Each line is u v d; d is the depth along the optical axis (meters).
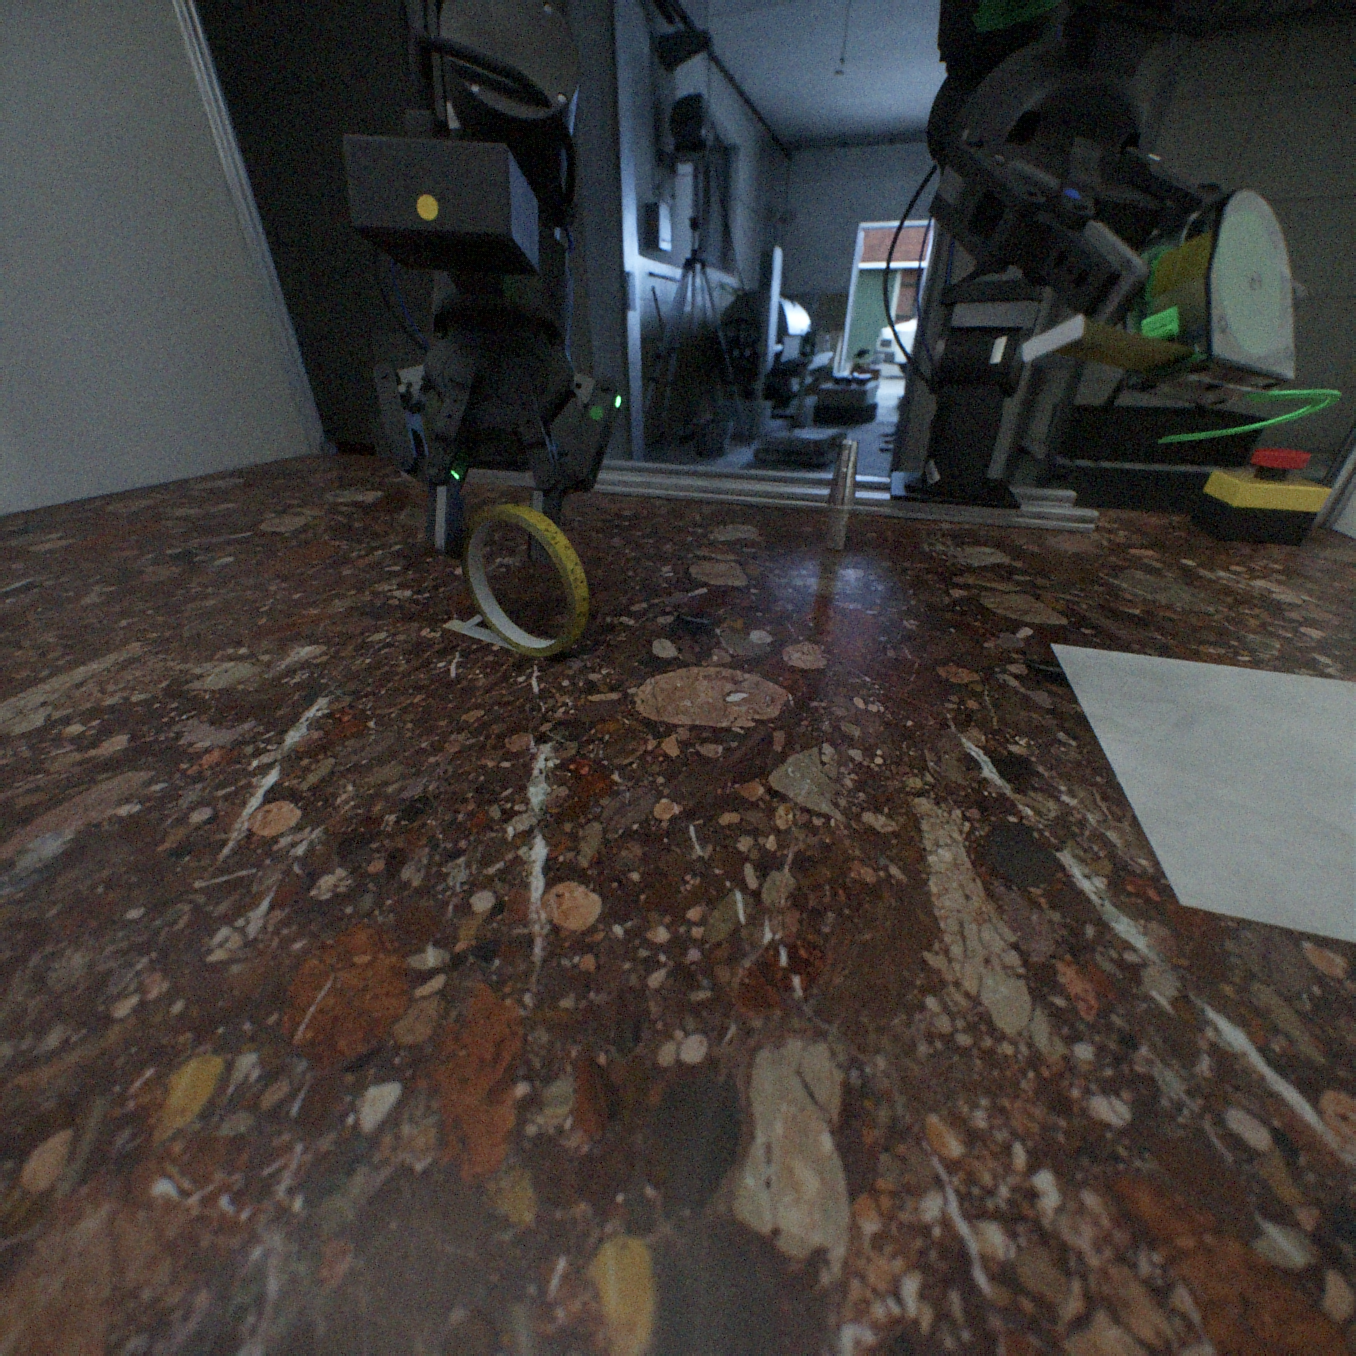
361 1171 0.137
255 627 0.391
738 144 7.007
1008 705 0.312
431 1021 0.167
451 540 0.327
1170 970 0.182
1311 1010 0.171
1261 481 0.551
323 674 0.337
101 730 0.289
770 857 0.221
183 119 0.720
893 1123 0.146
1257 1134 0.145
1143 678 0.337
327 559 0.509
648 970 0.181
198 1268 0.123
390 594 0.441
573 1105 0.149
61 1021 0.167
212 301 0.781
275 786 0.254
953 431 0.598
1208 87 1.361
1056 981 0.179
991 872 0.215
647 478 0.710
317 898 0.204
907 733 0.290
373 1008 0.171
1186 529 0.600
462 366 0.310
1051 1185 0.136
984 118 0.268
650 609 0.419
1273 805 0.246
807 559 0.514
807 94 6.446
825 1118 0.147
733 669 0.345
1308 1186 0.136
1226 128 1.385
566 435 2.231
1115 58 0.242
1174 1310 0.118
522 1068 0.157
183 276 0.746
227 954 0.185
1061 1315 0.118
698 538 0.566
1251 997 0.175
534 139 0.262
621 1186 0.135
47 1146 0.141
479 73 0.245
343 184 2.019
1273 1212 0.132
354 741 0.282
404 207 0.233
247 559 0.508
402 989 0.176
